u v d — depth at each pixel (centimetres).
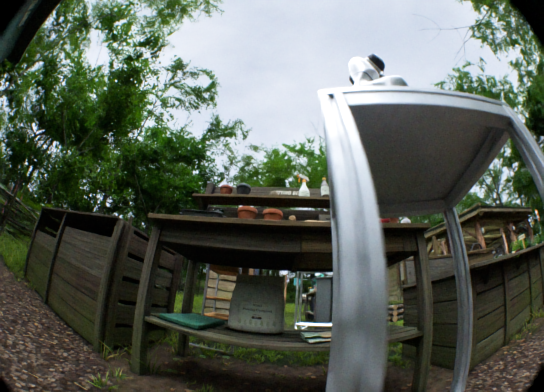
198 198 140.8
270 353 131.3
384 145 34.4
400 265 564.4
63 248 86.9
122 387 37.5
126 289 90.3
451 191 42.7
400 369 72.1
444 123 25.0
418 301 65.5
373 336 11.3
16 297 35.8
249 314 87.7
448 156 32.0
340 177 19.0
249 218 93.5
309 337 69.8
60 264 80.6
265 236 84.7
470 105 17.2
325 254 83.1
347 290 13.9
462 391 16.0
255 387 71.1
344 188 18.3
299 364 111.9
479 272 58.1
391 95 22.9
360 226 16.7
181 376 68.1
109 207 1660.8
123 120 739.8
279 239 83.6
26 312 34.3
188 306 115.2
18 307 30.6
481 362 31.8
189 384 61.8
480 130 22.1
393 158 37.1
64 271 78.1
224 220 84.9
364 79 54.5
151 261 81.1
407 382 53.2
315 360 113.9
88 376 31.1
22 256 93.1
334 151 20.8
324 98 26.2
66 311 64.7
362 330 12.4
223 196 138.3
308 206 141.5
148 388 45.6
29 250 85.4
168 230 89.6
